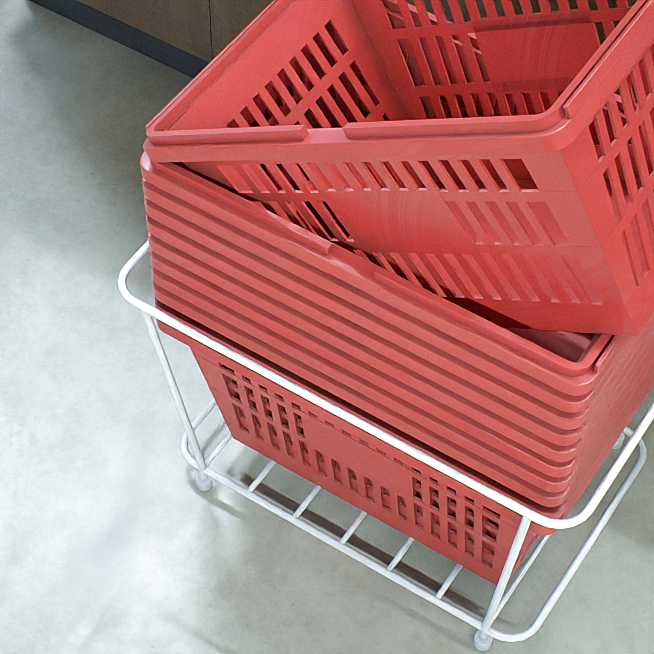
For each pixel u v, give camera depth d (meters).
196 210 1.411
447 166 1.581
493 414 1.371
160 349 1.567
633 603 1.688
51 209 2.005
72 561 1.708
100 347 1.878
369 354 1.407
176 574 1.700
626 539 1.735
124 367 1.861
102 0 2.057
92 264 1.953
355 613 1.676
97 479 1.769
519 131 1.127
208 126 1.424
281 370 1.510
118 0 2.039
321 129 1.267
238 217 1.378
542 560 1.718
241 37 1.466
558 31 1.412
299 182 1.341
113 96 2.126
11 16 2.216
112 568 1.703
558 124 1.112
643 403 1.842
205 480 1.754
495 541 1.573
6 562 1.706
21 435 1.802
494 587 1.697
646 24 1.171
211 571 1.703
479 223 1.262
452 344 1.329
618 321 1.274
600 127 1.177
